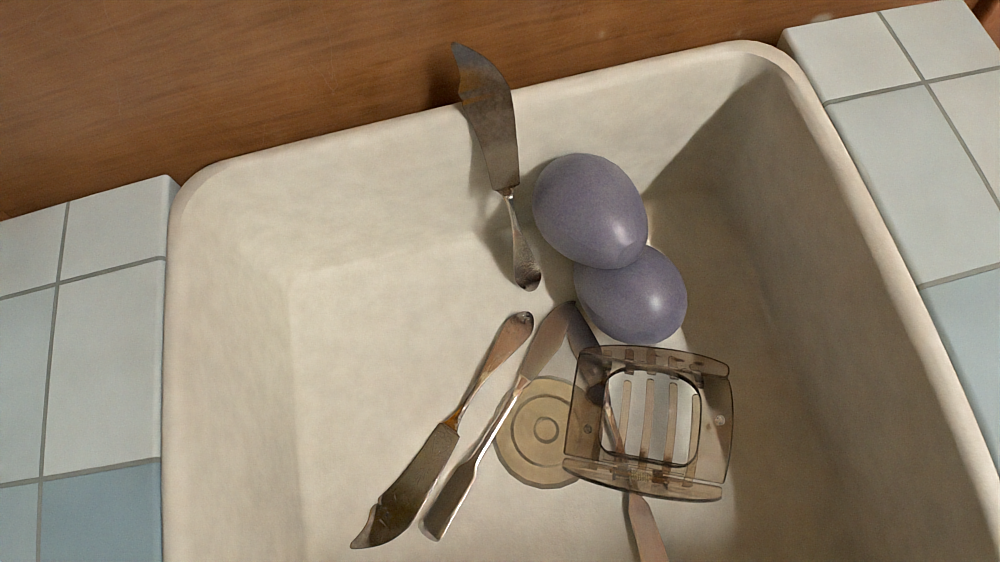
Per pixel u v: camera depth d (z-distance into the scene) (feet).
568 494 1.136
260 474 1.036
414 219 1.269
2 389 0.906
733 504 1.091
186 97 0.984
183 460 0.826
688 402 1.178
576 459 1.151
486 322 1.298
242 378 1.057
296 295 1.378
